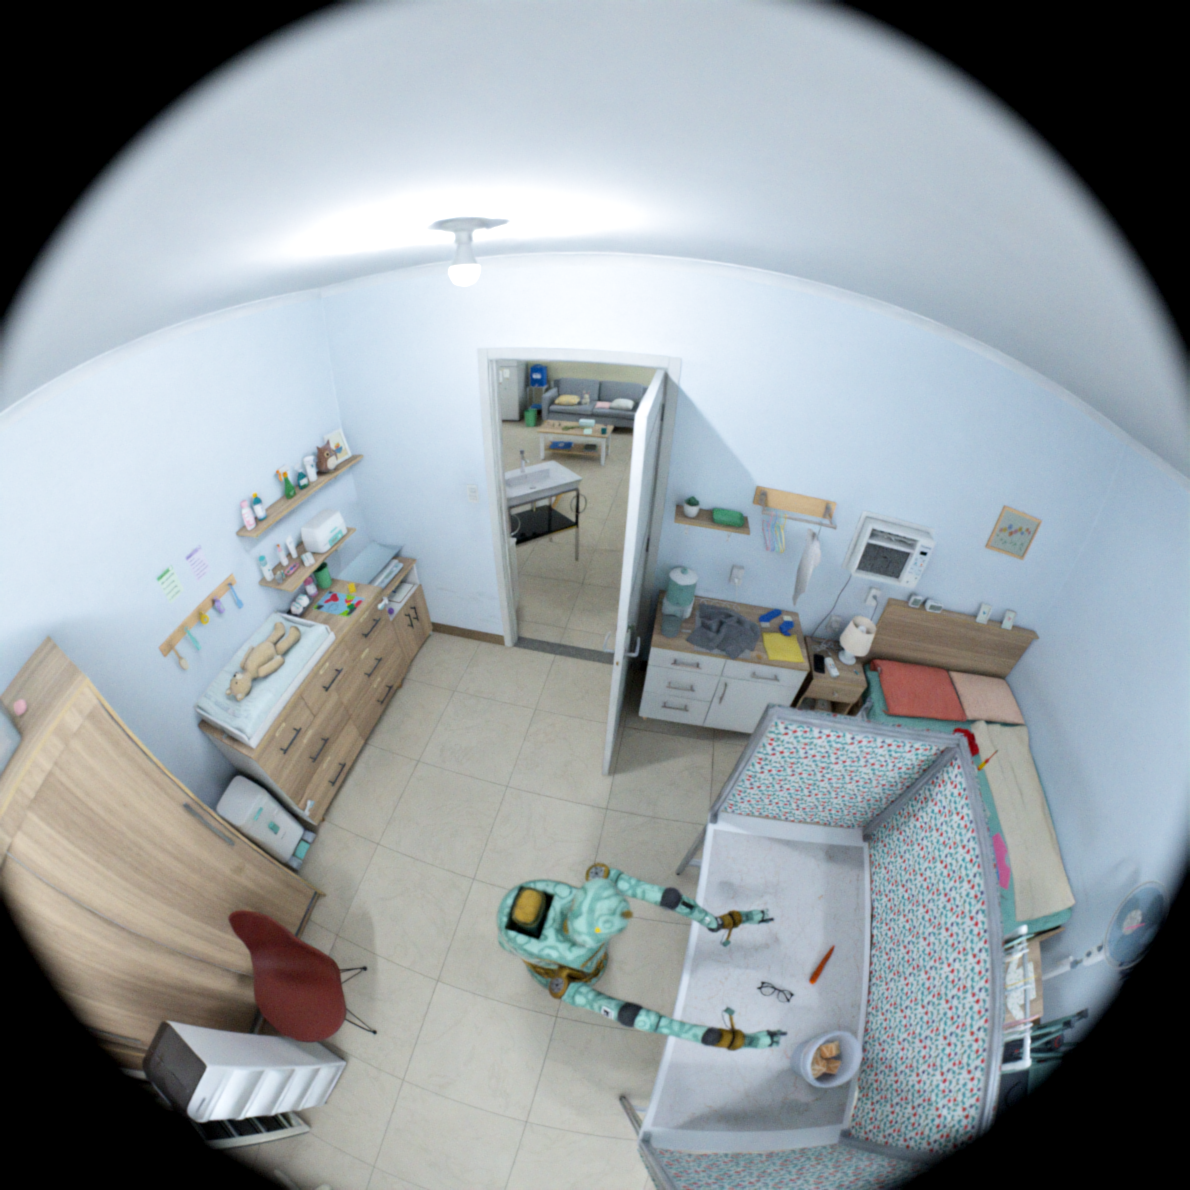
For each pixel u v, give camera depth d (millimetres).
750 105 171
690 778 2556
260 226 374
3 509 515
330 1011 1095
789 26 64
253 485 1858
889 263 607
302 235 523
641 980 1652
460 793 2429
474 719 2846
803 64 96
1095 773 1302
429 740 2696
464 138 264
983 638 2285
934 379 1549
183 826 1006
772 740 1277
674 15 76
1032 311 403
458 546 2871
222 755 1809
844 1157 404
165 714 1432
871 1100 591
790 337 1667
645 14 78
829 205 378
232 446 1650
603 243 1237
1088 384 683
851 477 2008
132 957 615
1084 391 862
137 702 1265
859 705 2537
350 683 2319
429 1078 1175
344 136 195
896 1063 622
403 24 68
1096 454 1319
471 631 3360
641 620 2920
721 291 1615
